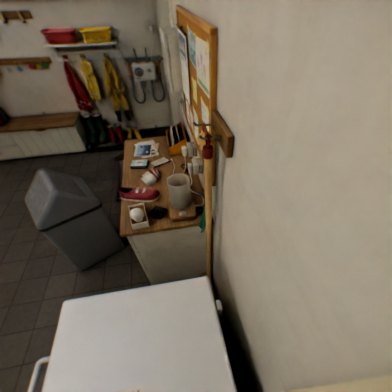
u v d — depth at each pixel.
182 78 1.157
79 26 2.426
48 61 2.587
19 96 2.809
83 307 0.859
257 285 0.600
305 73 0.263
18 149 2.889
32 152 2.950
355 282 0.244
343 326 0.279
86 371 0.720
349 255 0.246
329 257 0.280
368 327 0.239
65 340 0.783
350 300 0.257
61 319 0.831
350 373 0.284
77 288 1.749
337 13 0.208
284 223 0.383
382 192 0.194
